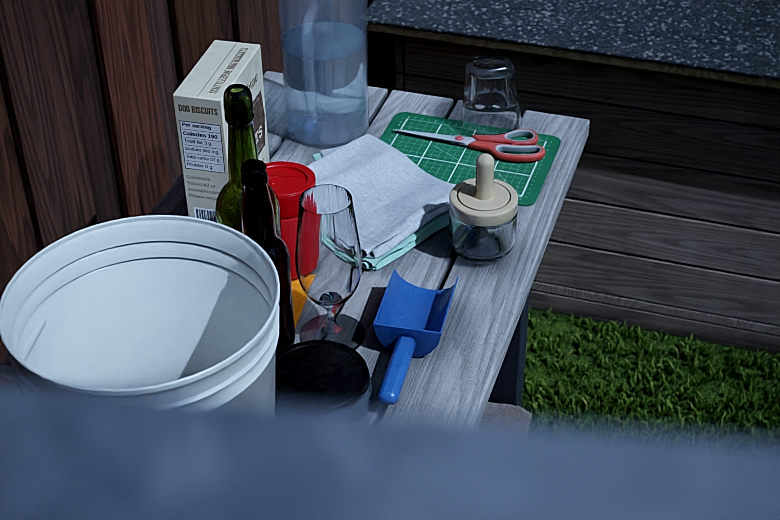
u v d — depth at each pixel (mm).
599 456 148
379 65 3194
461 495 151
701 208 2385
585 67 2289
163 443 167
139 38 1947
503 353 1419
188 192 1543
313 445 160
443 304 1449
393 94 1857
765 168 2294
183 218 1213
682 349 2518
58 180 1795
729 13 2305
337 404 1287
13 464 173
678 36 2234
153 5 2008
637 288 2539
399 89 2441
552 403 2427
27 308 1160
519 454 151
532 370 2502
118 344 1275
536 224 1592
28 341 1160
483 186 1477
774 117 2230
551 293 2617
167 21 2064
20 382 1096
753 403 2404
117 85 1907
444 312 1425
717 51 2189
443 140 1741
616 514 144
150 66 1999
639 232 2460
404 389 1354
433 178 1650
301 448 160
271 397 1165
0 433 176
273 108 1828
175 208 1629
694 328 2553
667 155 2342
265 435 163
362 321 1445
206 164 1510
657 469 145
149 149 2049
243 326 1244
